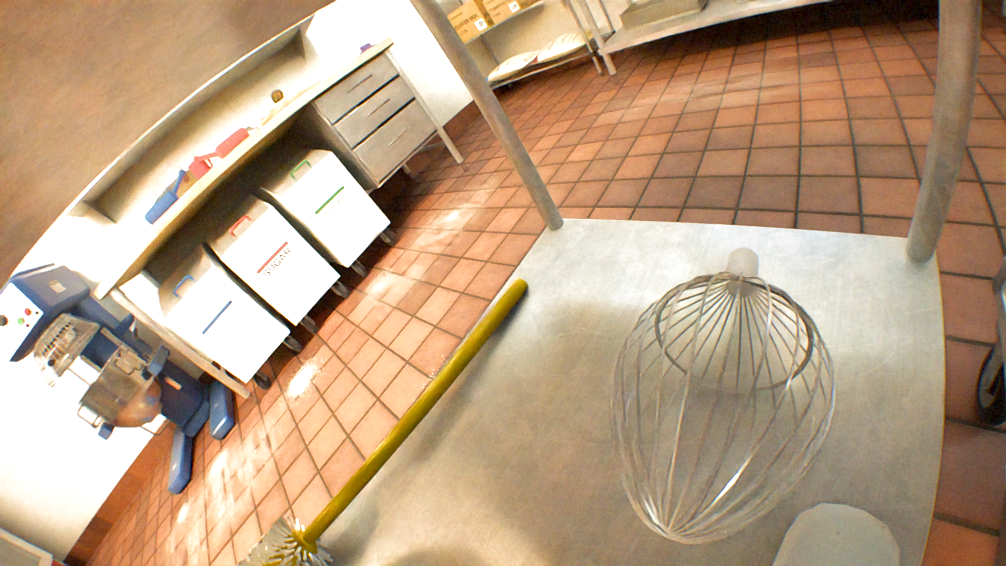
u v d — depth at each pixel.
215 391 1.783
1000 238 0.288
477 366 0.623
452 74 2.822
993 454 0.178
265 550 0.406
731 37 1.486
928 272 0.250
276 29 0.412
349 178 1.672
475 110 3.011
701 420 0.348
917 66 0.610
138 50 0.206
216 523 1.038
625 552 0.295
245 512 1.004
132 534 1.309
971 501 0.174
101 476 1.513
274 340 1.534
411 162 2.697
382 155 1.766
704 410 0.353
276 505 0.956
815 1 0.864
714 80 1.285
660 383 0.234
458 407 0.578
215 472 1.299
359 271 1.770
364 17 2.284
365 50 1.669
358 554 0.455
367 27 2.313
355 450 0.965
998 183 0.319
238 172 1.832
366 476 0.504
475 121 2.958
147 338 1.713
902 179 0.507
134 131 0.323
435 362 1.059
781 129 0.861
